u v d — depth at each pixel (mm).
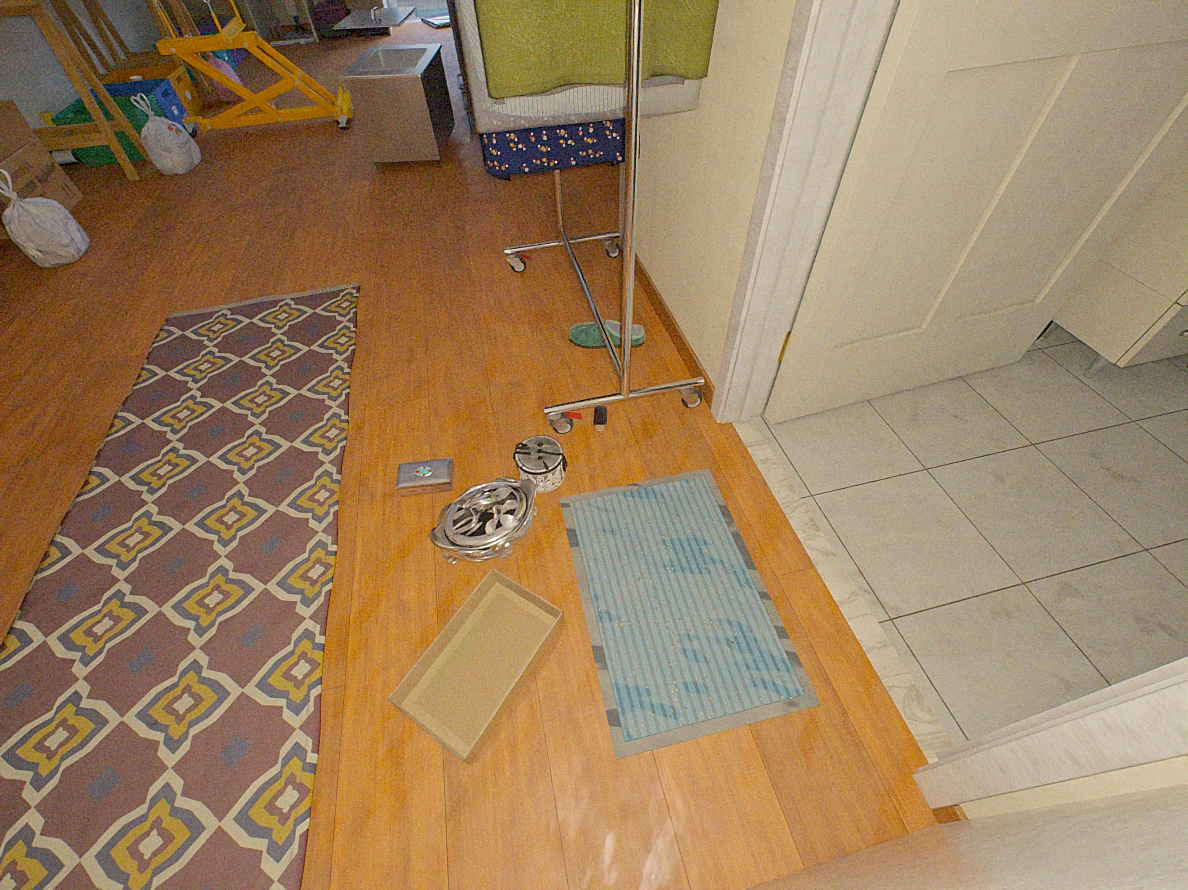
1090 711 577
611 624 1090
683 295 1563
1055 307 1433
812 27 787
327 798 908
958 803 802
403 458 1419
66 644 1098
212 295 1992
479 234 2250
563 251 2132
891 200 998
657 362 1653
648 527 1243
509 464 1394
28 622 1131
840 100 861
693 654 1044
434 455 1423
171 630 1113
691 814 877
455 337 1771
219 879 835
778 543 1212
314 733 970
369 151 2664
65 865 854
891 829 856
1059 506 1255
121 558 1233
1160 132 1083
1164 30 900
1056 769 620
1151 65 961
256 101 3075
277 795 907
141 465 1423
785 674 1014
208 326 1847
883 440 1410
